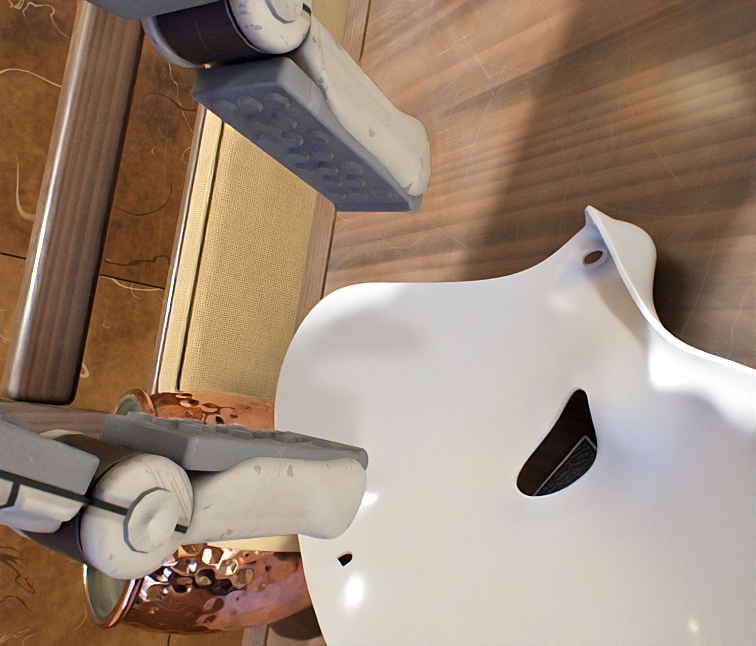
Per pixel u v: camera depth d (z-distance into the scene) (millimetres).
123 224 812
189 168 472
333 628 192
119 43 471
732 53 185
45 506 56
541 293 211
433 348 233
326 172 95
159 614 235
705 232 182
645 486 171
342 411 235
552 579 182
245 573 238
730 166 180
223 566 233
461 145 281
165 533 66
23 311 437
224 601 239
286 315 475
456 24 300
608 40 224
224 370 447
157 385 454
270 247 467
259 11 70
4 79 742
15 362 433
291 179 477
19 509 55
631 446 169
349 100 85
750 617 141
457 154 282
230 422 252
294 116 82
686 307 183
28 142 755
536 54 252
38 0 759
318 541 211
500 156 259
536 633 174
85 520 60
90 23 458
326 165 94
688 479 162
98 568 62
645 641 160
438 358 232
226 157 450
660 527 168
